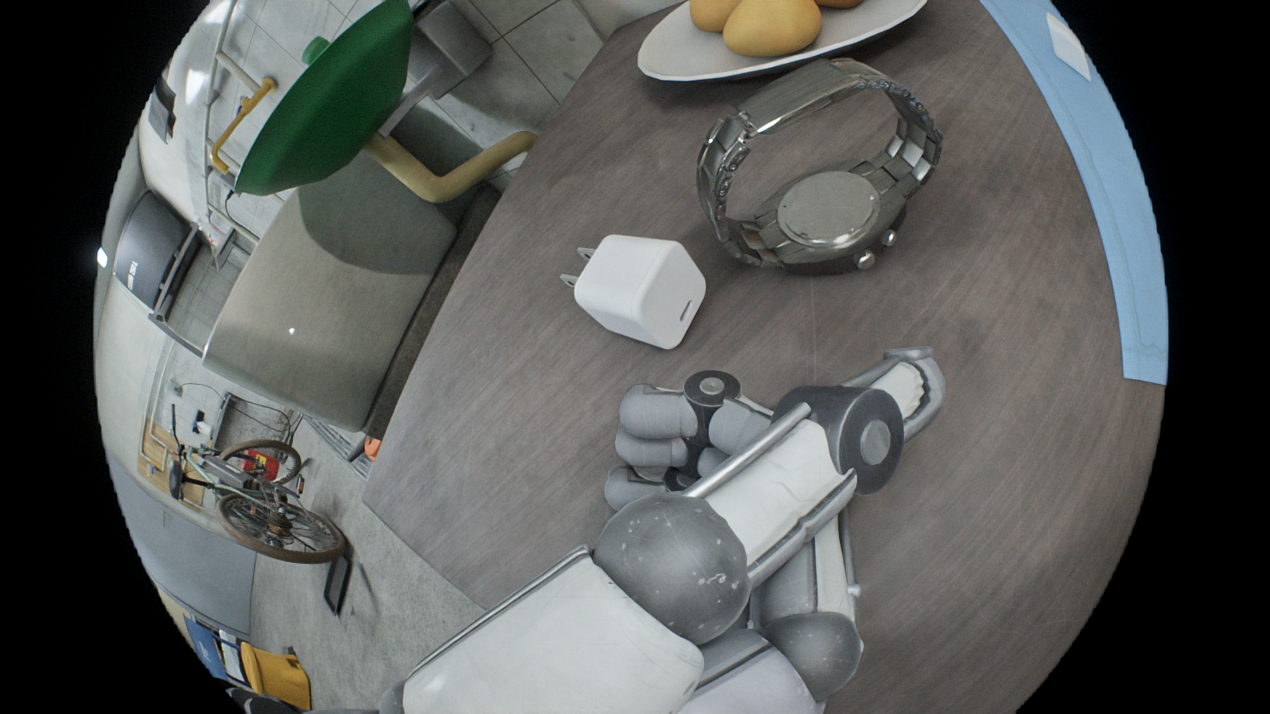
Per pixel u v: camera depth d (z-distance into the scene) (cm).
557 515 13.7
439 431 19.7
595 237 20.3
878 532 8.5
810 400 5.3
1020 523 6.4
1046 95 9.5
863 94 15.5
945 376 9.2
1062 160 8.7
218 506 104.1
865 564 8.2
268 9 35.4
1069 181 8.3
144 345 160.8
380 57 27.5
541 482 14.7
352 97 27.4
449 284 67.4
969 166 11.1
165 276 148.8
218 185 106.6
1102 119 6.8
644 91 26.3
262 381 42.7
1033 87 10.2
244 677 180.2
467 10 39.9
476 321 22.6
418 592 114.2
